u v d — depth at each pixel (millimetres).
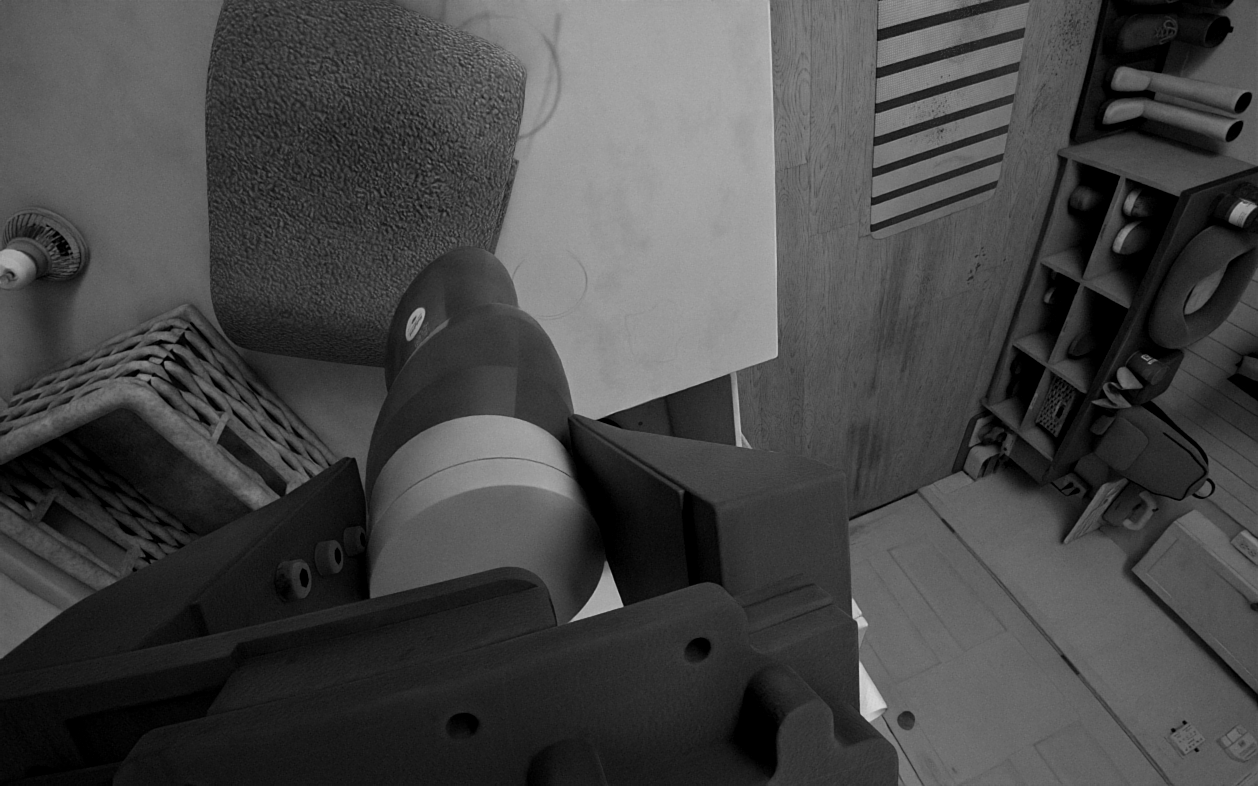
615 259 413
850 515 2671
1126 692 1847
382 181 285
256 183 265
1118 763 1687
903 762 1846
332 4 246
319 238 291
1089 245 1828
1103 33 1385
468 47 275
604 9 306
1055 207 1695
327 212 286
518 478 104
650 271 429
